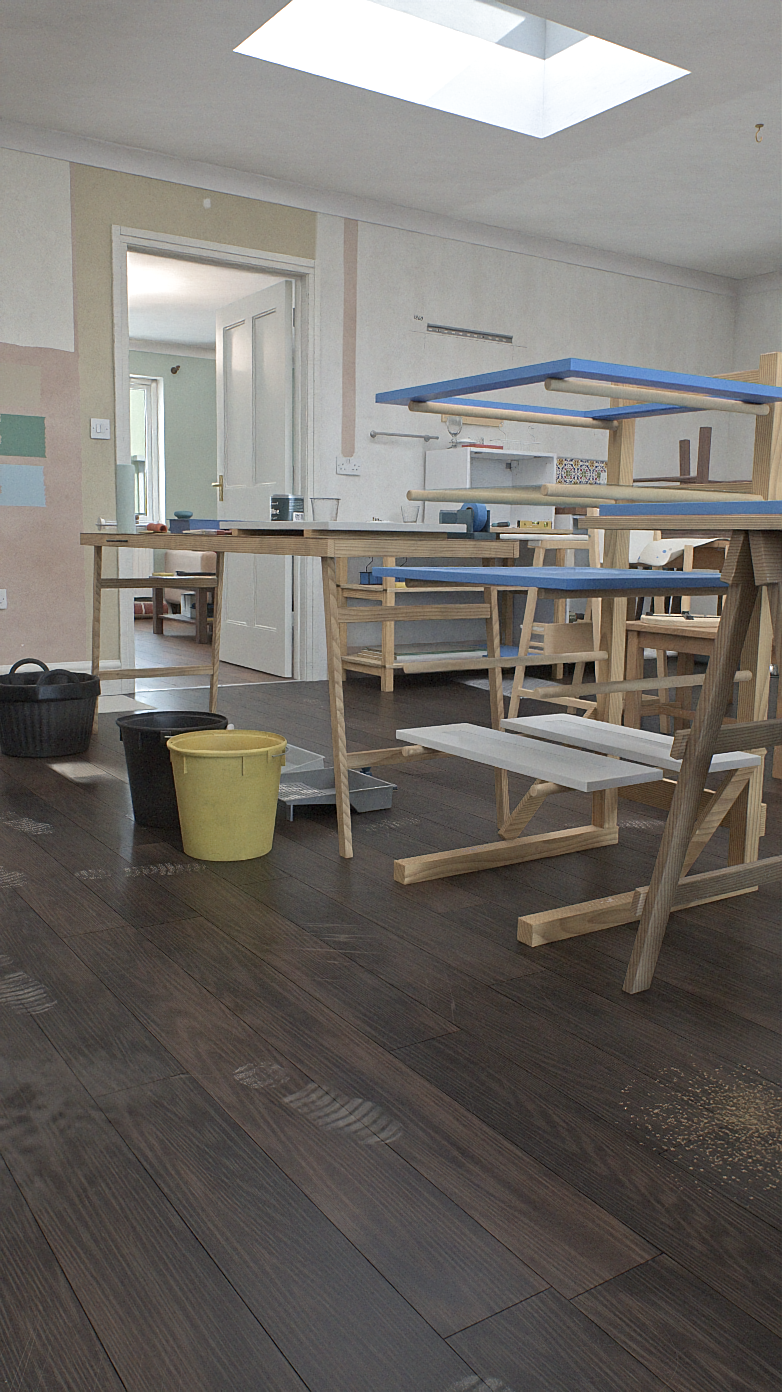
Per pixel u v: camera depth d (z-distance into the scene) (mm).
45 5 3439
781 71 3831
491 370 5995
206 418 9841
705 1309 1063
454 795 3170
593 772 2006
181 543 3136
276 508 3177
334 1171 1284
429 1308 1058
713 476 7091
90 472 4852
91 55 3795
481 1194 1244
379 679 5723
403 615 2634
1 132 4444
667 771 2158
